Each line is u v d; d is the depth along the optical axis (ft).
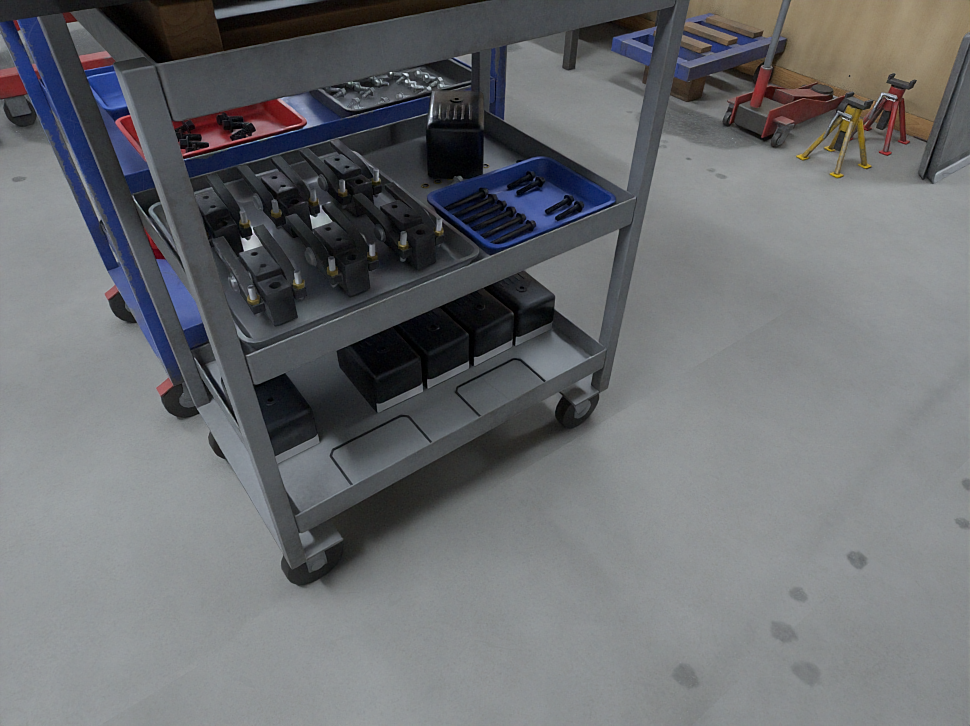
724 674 3.333
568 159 3.498
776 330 5.290
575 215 3.143
